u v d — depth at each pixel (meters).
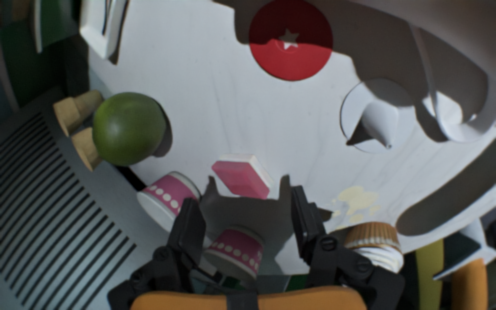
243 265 0.186
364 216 0.137
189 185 0.218
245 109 0.133
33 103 0.199
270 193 0.173
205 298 0.057
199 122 0.161
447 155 0.074
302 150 0.131
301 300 0.050
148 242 0.244
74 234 0.177
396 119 0.079
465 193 0.072
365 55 0.077
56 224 0.164
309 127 0.118
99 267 0.177
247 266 0.188
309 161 0.133
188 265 0.092
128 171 0.337
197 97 0.146
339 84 0.094
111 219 0.228
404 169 0.098
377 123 0.079
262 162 0.155
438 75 0.057
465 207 0.075
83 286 0.144
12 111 0.167
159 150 0.222
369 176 0.116
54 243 0.147
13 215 0.109
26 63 0.146
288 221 0.187
